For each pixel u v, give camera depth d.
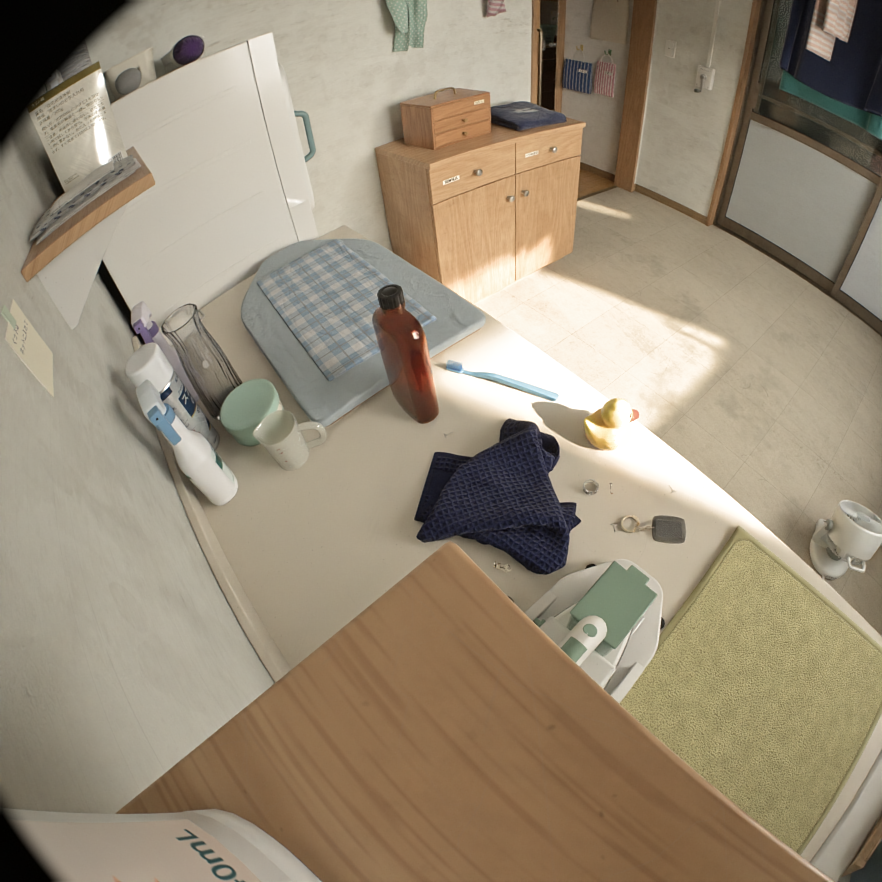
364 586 0.561
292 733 0.083
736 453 1.697
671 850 0.071
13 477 0.166
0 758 0.063
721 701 0.480
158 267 0.740
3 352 0.191
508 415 0.698
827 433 1.760
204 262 0.827
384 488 0.633
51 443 0.239
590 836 0.074
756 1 1.246
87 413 0.350
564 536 0.566
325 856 0.069
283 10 0.802
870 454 1.707
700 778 0.079
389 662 0.093
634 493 0.631
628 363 1.927
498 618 0.098
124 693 0.178
